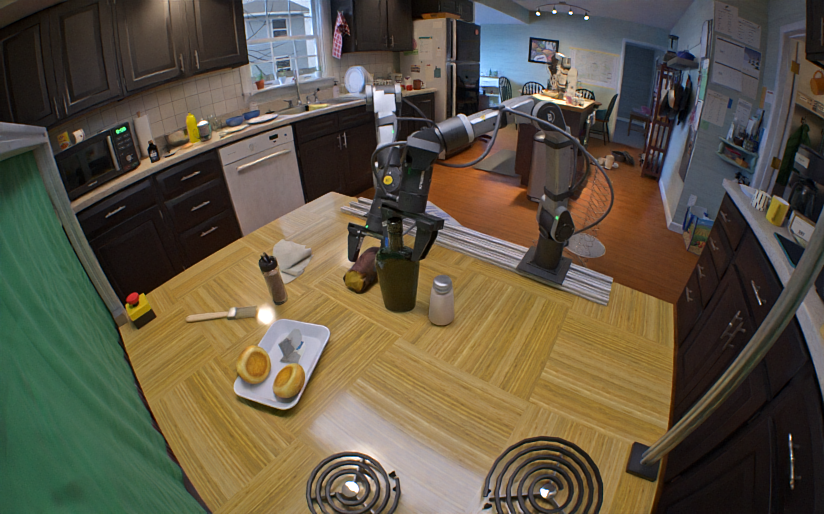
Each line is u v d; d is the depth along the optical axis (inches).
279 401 20.74
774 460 11.71
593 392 20.39
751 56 48.80
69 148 39.75
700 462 23.99
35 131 11.28
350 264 34.77
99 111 52.05
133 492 7.65
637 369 21.43
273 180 85.30
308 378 21.60
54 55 29.78
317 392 21.67
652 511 29.51
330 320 27.80
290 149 83.78
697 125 74.81
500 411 20.05
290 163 88.11
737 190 37.26
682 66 96.27
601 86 192.48
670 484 27.91
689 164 82.58
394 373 23.12
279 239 39.81
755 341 8.35
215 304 29.50
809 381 11.26
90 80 40.63
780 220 26.02
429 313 27.13
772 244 22.85
